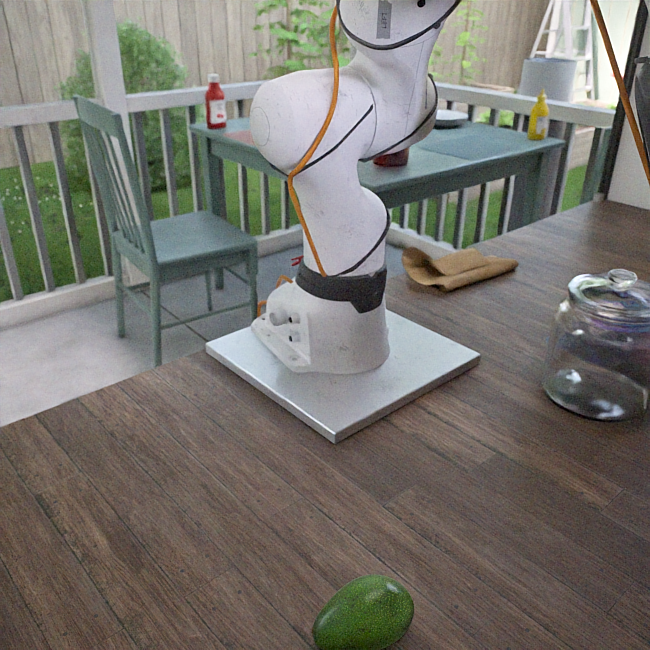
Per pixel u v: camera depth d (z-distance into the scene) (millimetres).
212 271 3246
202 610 582
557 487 726
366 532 665
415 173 2081
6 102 4643
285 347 942
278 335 972
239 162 2591
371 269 853
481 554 641
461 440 798
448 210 4034
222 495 711
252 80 5820
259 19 5641
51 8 4597
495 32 7597
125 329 2710
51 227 3768
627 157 1599
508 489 722
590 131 4891
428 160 2229
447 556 638
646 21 1472
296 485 726
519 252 1345
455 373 919
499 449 783
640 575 620
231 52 5588
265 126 723
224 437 800
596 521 681
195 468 750
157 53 4321
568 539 659
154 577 614
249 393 885
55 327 2721
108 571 620
